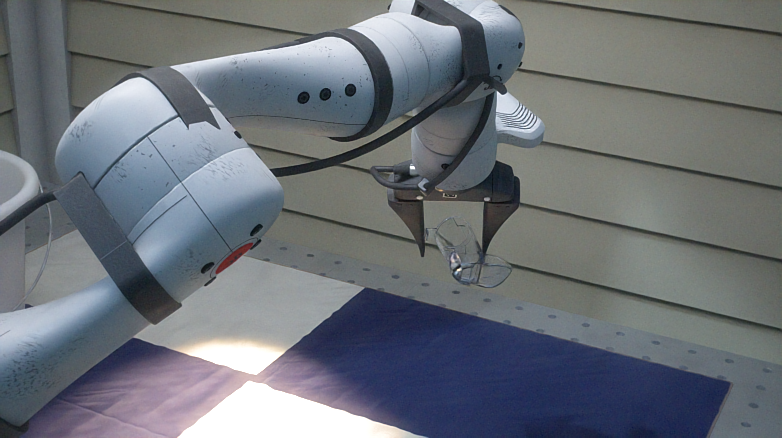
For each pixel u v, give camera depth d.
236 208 0.581
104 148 0.578
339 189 1.955
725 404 1.421
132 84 0.591
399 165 1.028
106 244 0.571
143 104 0.583
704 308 1.701
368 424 1.351
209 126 0.594
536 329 1.589
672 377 1.477
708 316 1.713
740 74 1.565
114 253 0.570
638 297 1.759
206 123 0.594
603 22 1.638
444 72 0.782
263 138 1.990
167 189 0.573
